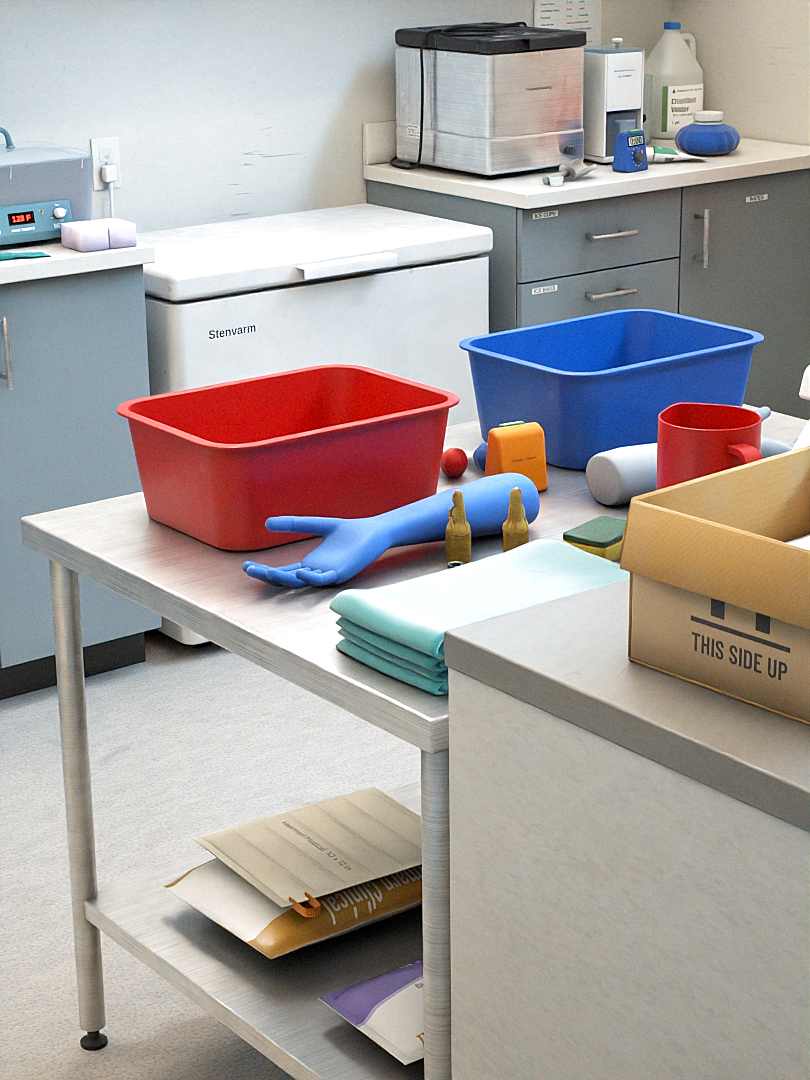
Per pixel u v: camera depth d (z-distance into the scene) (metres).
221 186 4.981
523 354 3.228
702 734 1.852
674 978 1.932
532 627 2.110
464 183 4.902
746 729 1.861
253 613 2.481
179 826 3.771
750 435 2.450
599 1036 2.039
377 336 4.609
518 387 3.057
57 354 4.141
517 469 2.903
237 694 4.355
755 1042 1.860
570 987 2.061
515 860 2.092
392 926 2.915
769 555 1.849
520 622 2.124
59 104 4.678
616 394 2.997
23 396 4.118
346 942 2.875
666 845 1.903
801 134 5.429
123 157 4.805
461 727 2.121
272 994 2.748
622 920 1.976
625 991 1.993
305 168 5.112
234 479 2.645
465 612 2.291
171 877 2.969
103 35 4.703
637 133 5.017
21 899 3.518
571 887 2.028
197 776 3.973
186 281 4.276
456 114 4.954
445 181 4.955
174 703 4.314
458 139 4.966
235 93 4.944
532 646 2.060
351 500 2.761
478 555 2.672
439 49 4.979
